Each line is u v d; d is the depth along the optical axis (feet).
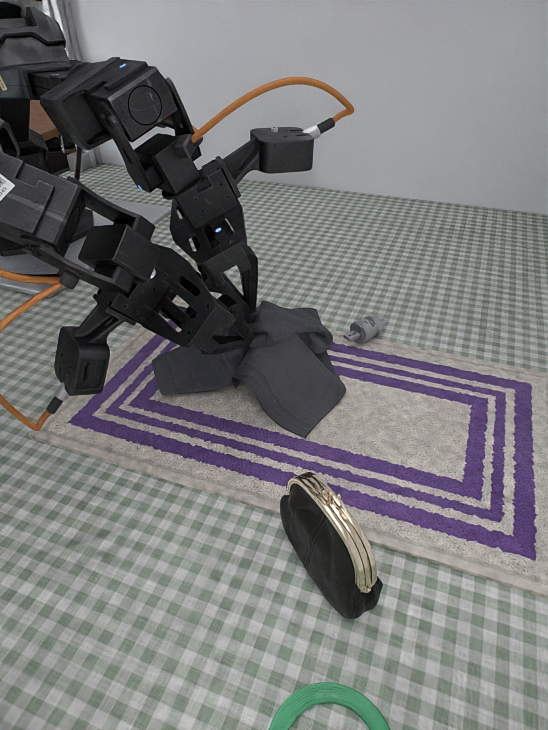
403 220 3.186
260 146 1.355
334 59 3.163
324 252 2.835
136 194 3.603
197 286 1.316
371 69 3.122
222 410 1.804
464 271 2.643
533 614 1.238
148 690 1.115
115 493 1.538
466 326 2.237
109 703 1.096
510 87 2.923
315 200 3.476
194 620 1.235
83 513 1.482
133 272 1.212
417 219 3.196
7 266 2.667
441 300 2.414
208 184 1.398
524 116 2.979
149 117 1.248
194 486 1.544
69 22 3.579
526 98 2.926
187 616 1.242
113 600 1.276
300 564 1.349
